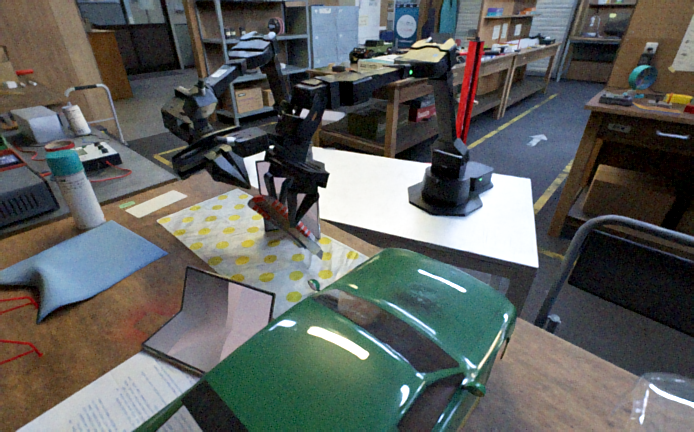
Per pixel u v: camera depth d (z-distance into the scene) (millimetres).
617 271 742
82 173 688
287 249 660
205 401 247
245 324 482
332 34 4462
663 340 1376
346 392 247
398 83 2273
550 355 456
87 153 1039
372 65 2373
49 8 2753
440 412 271
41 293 543
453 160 909
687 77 1795
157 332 486
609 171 1930
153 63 7472
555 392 412
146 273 605
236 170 639
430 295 395
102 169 1030
